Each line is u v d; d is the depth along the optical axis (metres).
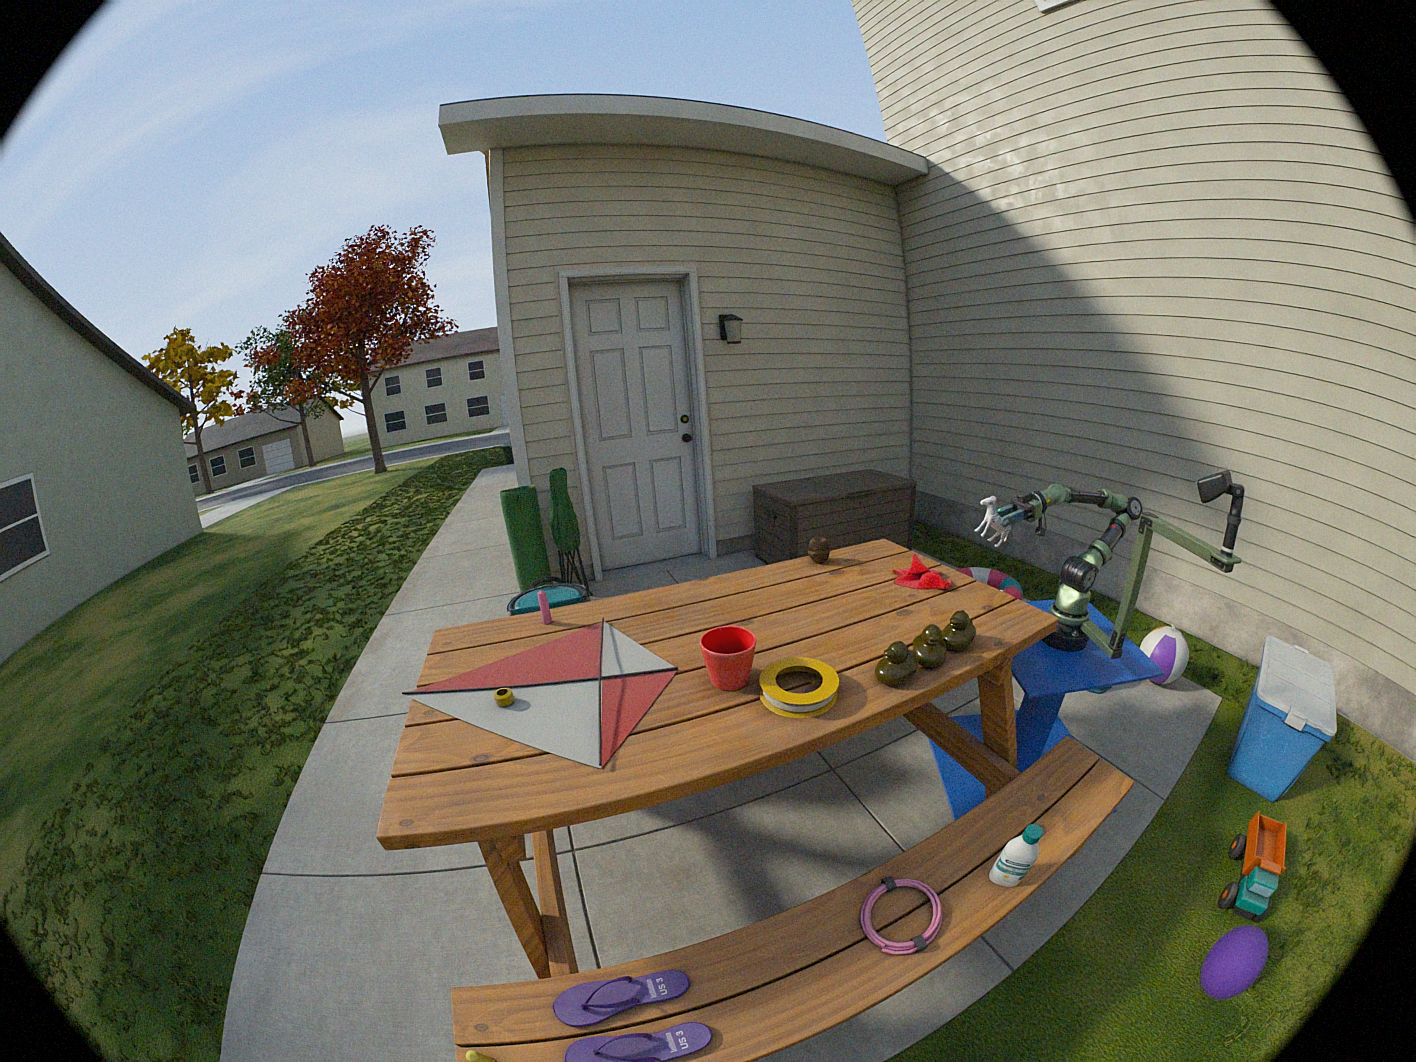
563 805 0.609
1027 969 0.607
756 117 2.271
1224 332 1.164
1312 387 0.716
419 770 0.663
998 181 2.210
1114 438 2.044
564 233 2.563
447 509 6.083
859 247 3.205
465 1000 0.459
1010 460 2.889
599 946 0.901
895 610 1.102
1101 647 0.918
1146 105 0.932
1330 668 0.532
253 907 0.741
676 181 2.657
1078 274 1.954
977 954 0.708
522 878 0.674
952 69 2.012
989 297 2.686
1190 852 0.644
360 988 0.633
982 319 2.813
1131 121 1.093
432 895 1.001
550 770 0.681
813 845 1.182
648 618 1.175
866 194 3.088
